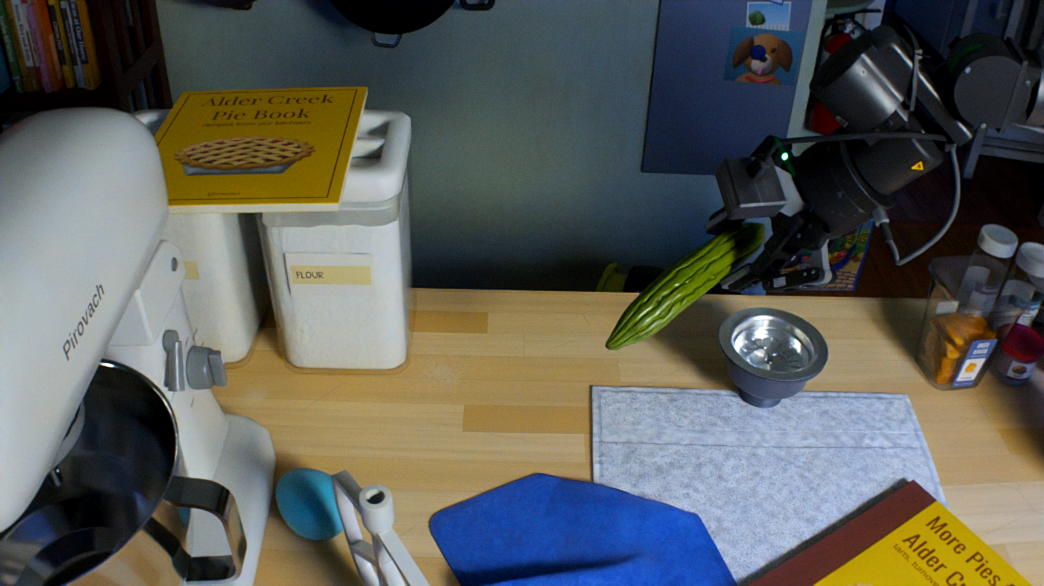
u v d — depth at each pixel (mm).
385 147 820
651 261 2369
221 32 1967
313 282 842
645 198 2252
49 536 642
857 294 2620
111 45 1683
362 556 657
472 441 852
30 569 621
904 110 593
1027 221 3031
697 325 1008
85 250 500
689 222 2295
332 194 731
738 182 638
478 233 2313
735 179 638
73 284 482
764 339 911
